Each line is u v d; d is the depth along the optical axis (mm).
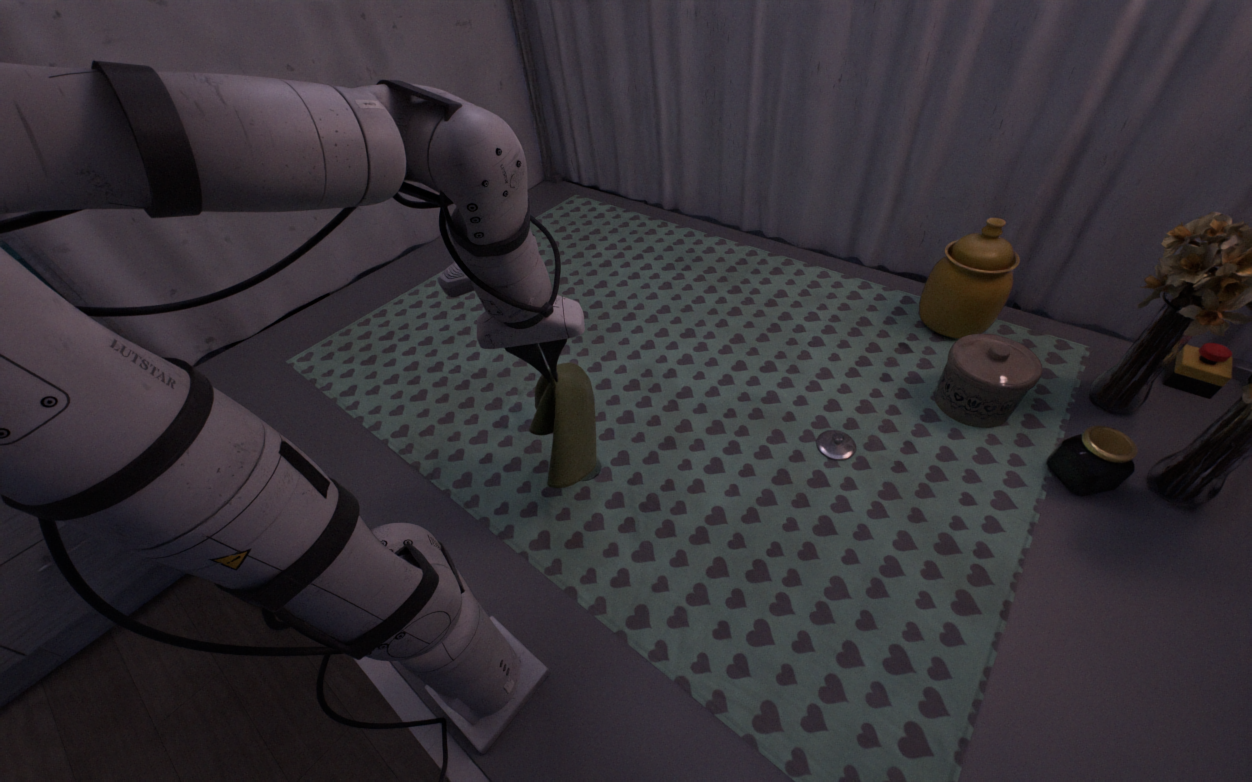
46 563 1371
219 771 1341
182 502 261
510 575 798
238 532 289
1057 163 957
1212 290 737
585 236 1532
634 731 640
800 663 678
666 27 1281
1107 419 915
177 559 282
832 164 1225
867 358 1071
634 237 1504
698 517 842
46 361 208
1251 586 701
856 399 994
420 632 438
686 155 1459
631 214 1607
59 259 998
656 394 1047
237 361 1239
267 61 1134
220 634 1598
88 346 220
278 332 1311
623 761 619
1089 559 744
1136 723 605
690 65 1301
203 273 1181
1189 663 644
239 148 259
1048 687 638
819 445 916
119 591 1620
